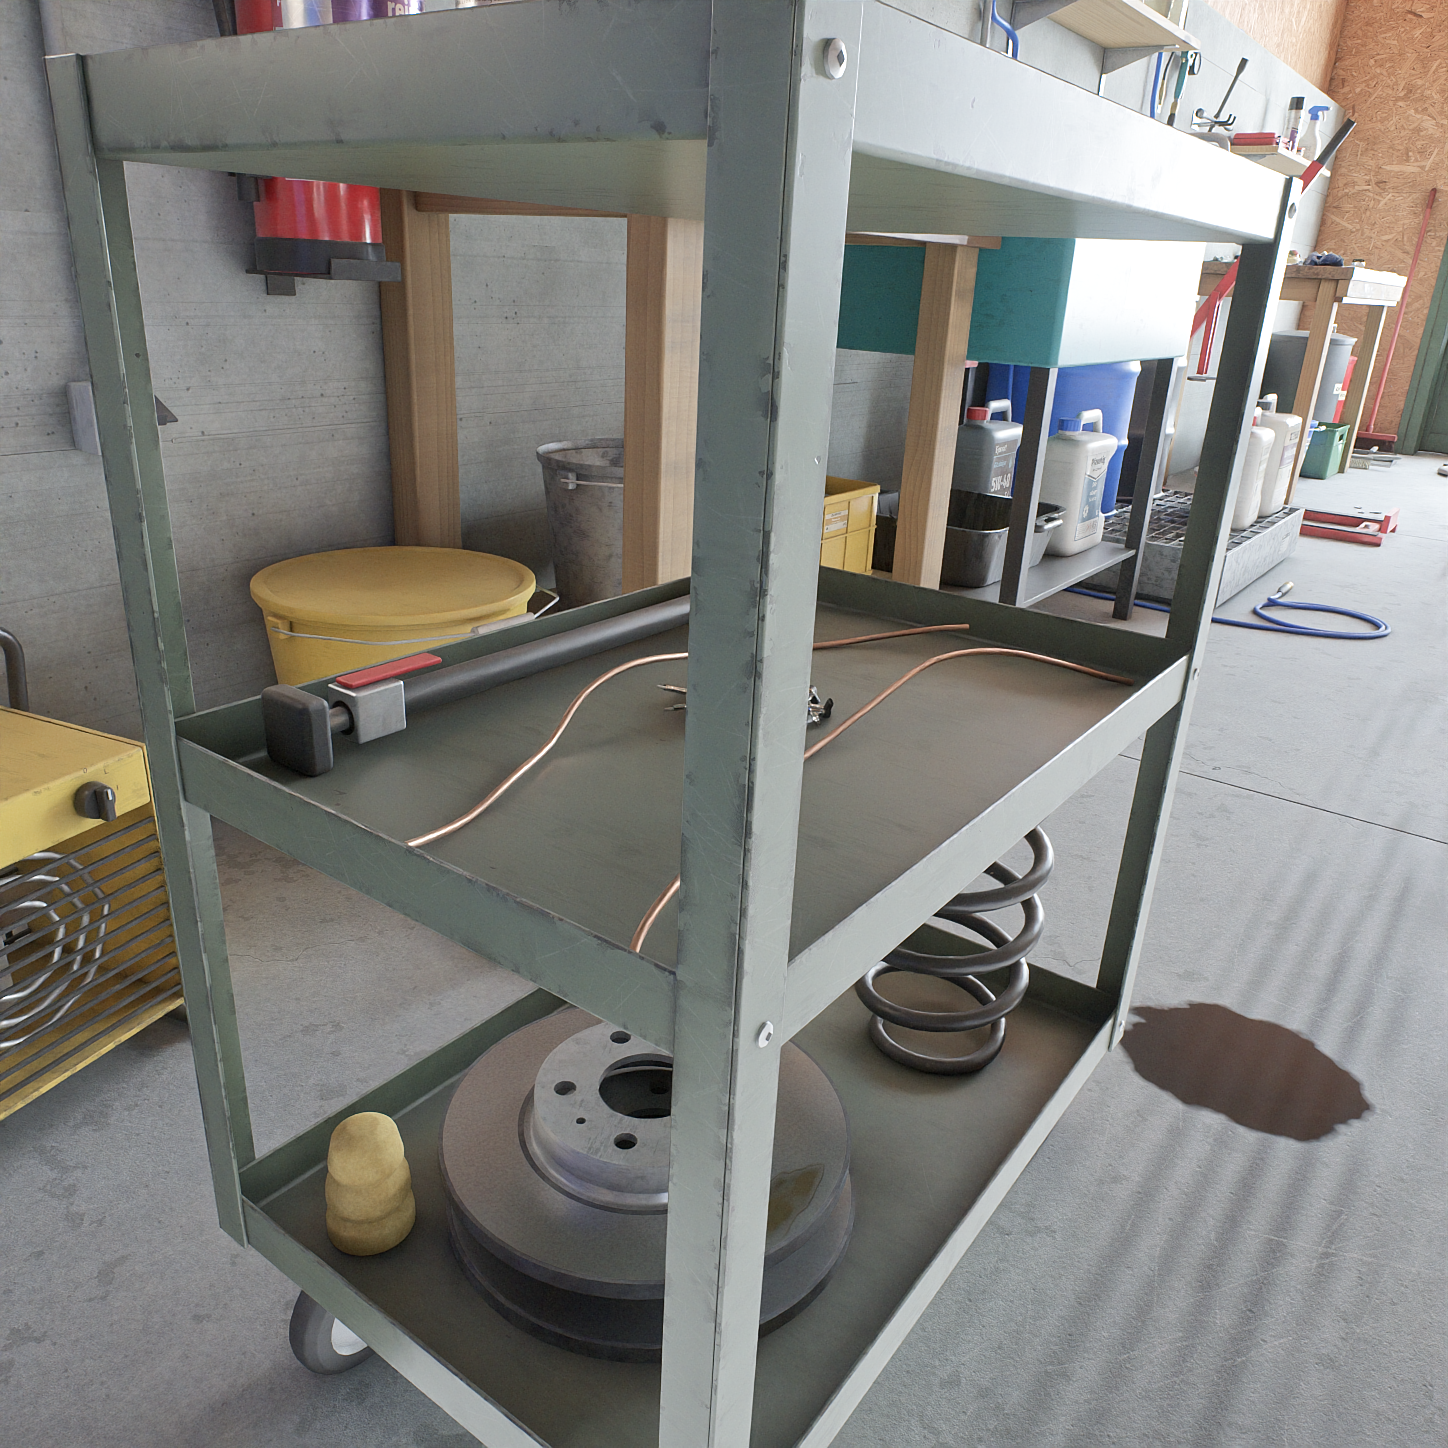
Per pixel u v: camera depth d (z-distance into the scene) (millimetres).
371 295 1585
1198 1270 922
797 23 295
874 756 721
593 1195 721
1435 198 5717
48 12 1169
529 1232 691
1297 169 4852
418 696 711
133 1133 1006
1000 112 397
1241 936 1409
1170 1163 1034
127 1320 831
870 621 1003
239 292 1433
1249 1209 986
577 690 805
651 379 1350
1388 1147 1068
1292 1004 1278
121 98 481
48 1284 856
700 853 397
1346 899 1509
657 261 1299
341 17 514
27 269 1236
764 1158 456
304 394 1541
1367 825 1727
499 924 483
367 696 674
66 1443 743
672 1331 485
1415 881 1566
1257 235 702
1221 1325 873
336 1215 735
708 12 312
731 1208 443
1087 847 1613
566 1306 690
